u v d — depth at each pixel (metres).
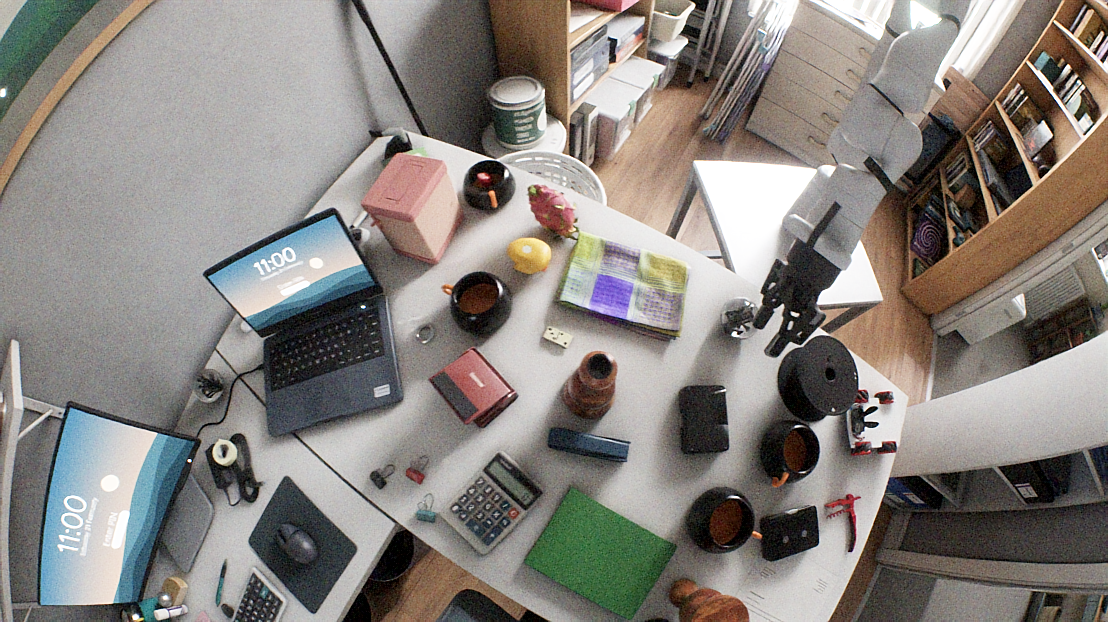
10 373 0.204
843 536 0.560
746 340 0.682
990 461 0.524
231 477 0.658
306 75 0.609
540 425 0.663
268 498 0.647
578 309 0.704
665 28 1.324
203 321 0.708
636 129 1.774
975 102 0.767
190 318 0.667
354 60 0.688
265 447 0.677
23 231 0.201
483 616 0.635
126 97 0.287
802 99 1.348
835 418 0.626
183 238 0.563
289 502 0.641
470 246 0.769
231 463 0.653
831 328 0.958
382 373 0.689
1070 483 0.289
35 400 0.302
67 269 0.324
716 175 0.858
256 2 0.385
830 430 0.621
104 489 0.379
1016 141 0.530
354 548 0.614
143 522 0.481
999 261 0.822
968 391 0.707
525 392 0.680
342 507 0.639
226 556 0.612
